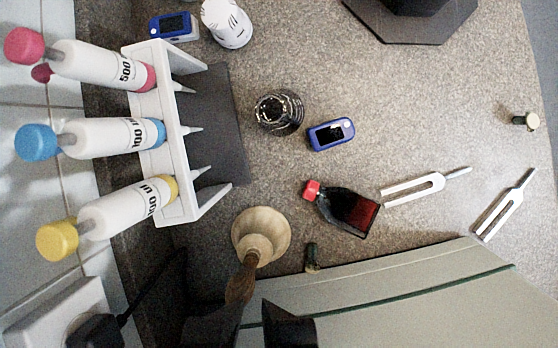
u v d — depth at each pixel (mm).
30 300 165
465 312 230
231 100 368
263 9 383
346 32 386
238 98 378
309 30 384
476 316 222
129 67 195
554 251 388
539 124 393
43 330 151
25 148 113
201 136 365
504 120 391
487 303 234
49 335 153
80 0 276
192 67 337
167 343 288
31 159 113
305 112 381
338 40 385
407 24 380
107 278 252
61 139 132
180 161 238
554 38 1349
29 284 169
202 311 367
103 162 272
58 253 112
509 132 390
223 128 366
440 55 390
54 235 112
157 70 239
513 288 243
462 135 387
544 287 385
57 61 142
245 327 265
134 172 318
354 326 245
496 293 243
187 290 358
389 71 386
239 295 225
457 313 232
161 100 239
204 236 371
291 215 376
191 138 364
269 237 329
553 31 1350
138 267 282
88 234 142
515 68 394
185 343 117
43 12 233
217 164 365
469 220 384
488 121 390
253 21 382
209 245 371
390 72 386
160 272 282
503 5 396
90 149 147
